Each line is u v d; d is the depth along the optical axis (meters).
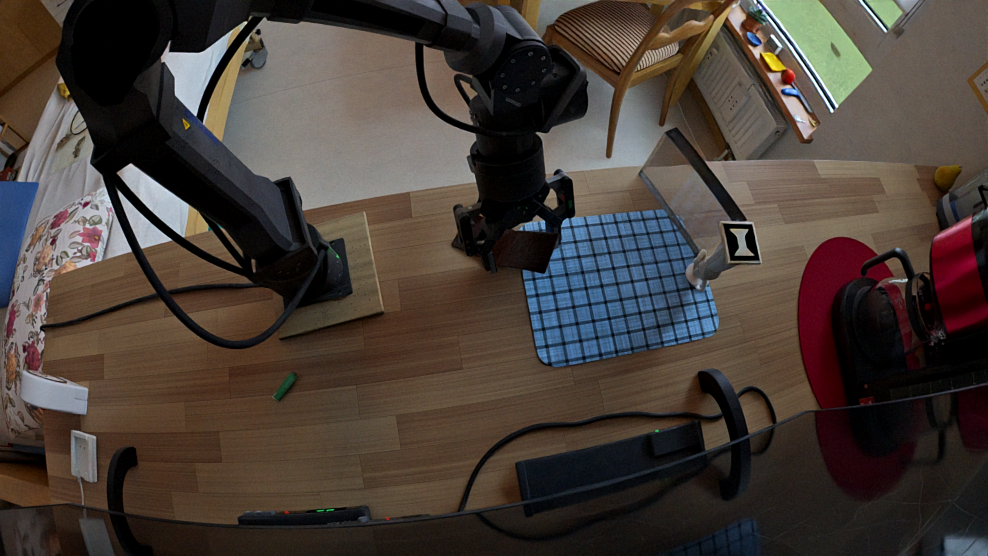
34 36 1.735
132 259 0.498
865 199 0.607
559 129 1.795
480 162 0.384
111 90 0.125
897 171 0.650
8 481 0.418
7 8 1.270
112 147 0.161
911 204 0.623
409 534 0.308
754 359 0.498
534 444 0.456
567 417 0.467
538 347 0.490
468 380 0.476
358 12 0.190
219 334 0.474
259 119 1.760
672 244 0.543
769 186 0.591
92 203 0.742
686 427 0.452
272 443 0.437
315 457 0.436
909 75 0.701
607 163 1.750
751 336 0.508
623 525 0.244
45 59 2.052
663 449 0.443
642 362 0.491
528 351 0.490
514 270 0.521
